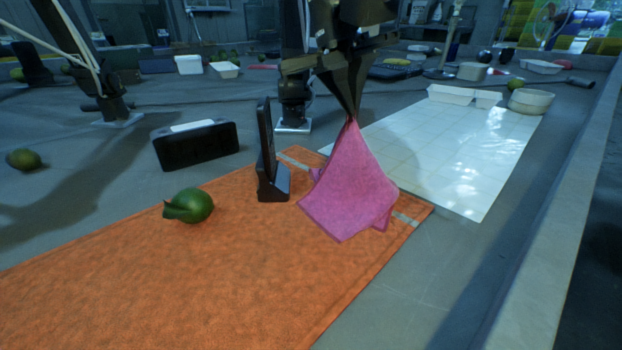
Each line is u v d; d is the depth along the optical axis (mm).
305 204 407
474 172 503
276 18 10112
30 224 377
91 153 562
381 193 360
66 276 299
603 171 1866
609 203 1555
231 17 4822
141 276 300
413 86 1073
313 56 315
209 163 529
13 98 897
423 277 306
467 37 2907
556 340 906
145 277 299
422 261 326
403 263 323
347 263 317
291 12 512
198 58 1204
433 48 1744
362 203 374
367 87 1053
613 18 12458
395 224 375
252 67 1390
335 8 280
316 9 291
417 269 316
